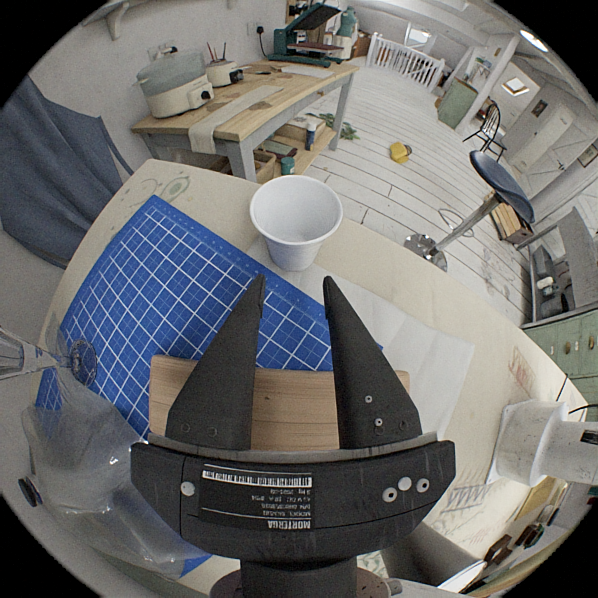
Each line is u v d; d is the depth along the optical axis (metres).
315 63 0.649
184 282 0.197
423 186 1.470
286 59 0.657
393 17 1.471
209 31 0.334
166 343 0.179
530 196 1.485
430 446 0.063
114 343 0.172
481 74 1.044
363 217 1.302
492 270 1.308
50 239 0.344
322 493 0.052
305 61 0.649
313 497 0.051
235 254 0.208
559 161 0.799
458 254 1.302
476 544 0.103
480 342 0.205
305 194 0.167
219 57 0.516
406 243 1.254
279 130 1.188
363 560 0.119
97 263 0.194
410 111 2.014
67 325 0.168
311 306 0.199
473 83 1.353
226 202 0.230
